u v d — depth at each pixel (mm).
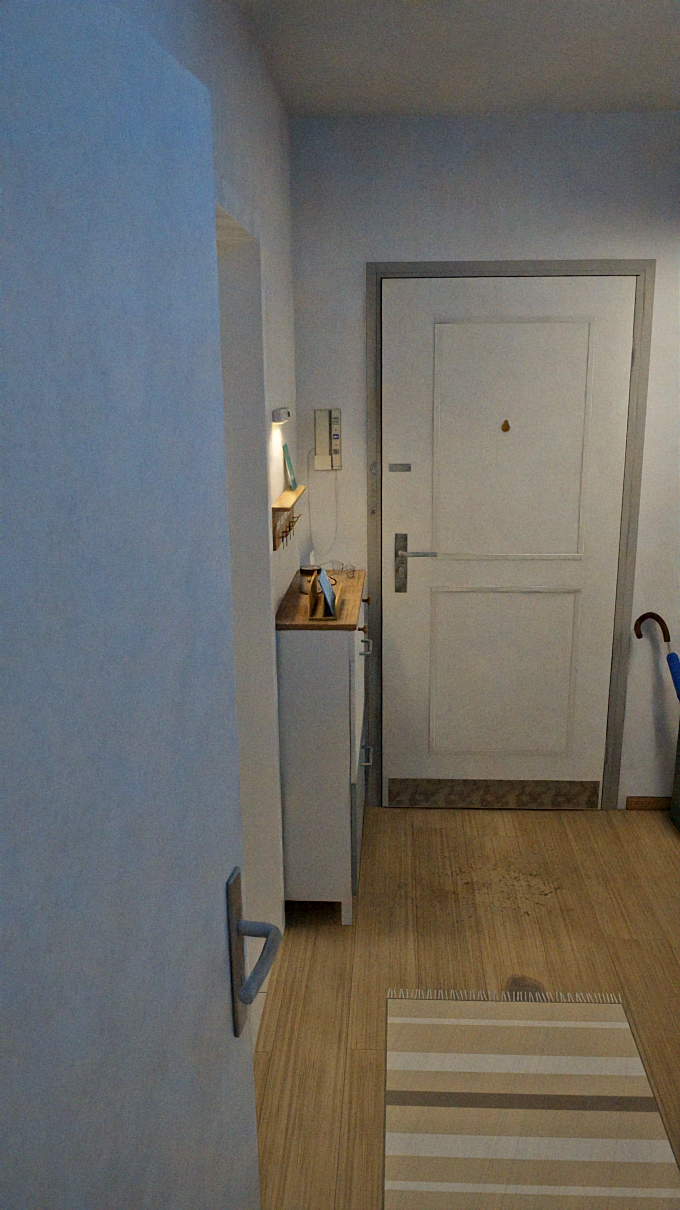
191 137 875
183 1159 957
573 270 3067
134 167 748
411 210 3055
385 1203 1889
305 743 2705
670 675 3429
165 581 853
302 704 2673
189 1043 965
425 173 3023
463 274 3088
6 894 592
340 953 2720
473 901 2977
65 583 659
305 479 3311
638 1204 1876
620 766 3536
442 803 3587
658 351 3130
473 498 3270
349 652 2626
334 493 3319
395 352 3154
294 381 3196
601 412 3169
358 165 3028
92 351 687
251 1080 1225
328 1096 2181
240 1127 1178
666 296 3082
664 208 3011
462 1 2030
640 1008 2467
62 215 633
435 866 3189
